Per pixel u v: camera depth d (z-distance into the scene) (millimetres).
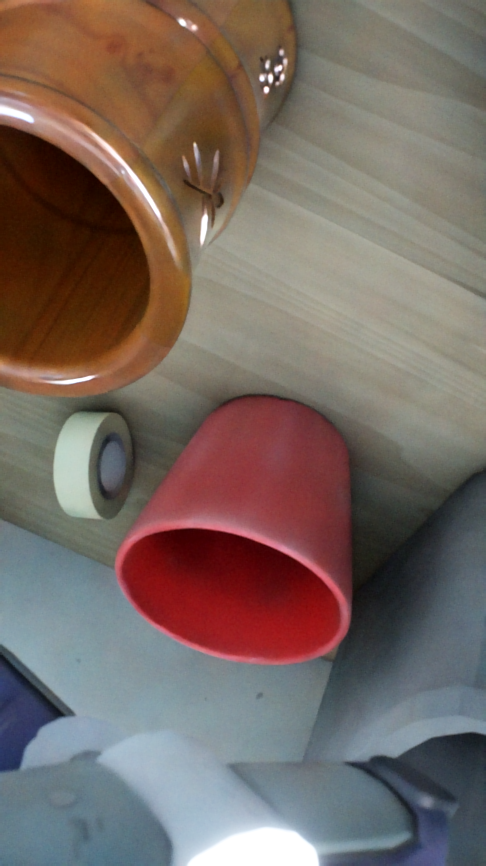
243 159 271
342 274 395
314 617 448
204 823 71
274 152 360
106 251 308
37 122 206
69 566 616
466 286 384
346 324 414
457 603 398
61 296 291
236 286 414
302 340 427
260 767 86
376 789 88
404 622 442
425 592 435
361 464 477
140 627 609
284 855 73
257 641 459
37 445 531
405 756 530
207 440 435
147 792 76
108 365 259
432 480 473
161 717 578
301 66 331
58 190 321
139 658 596
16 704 97
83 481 458
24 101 204
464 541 425
